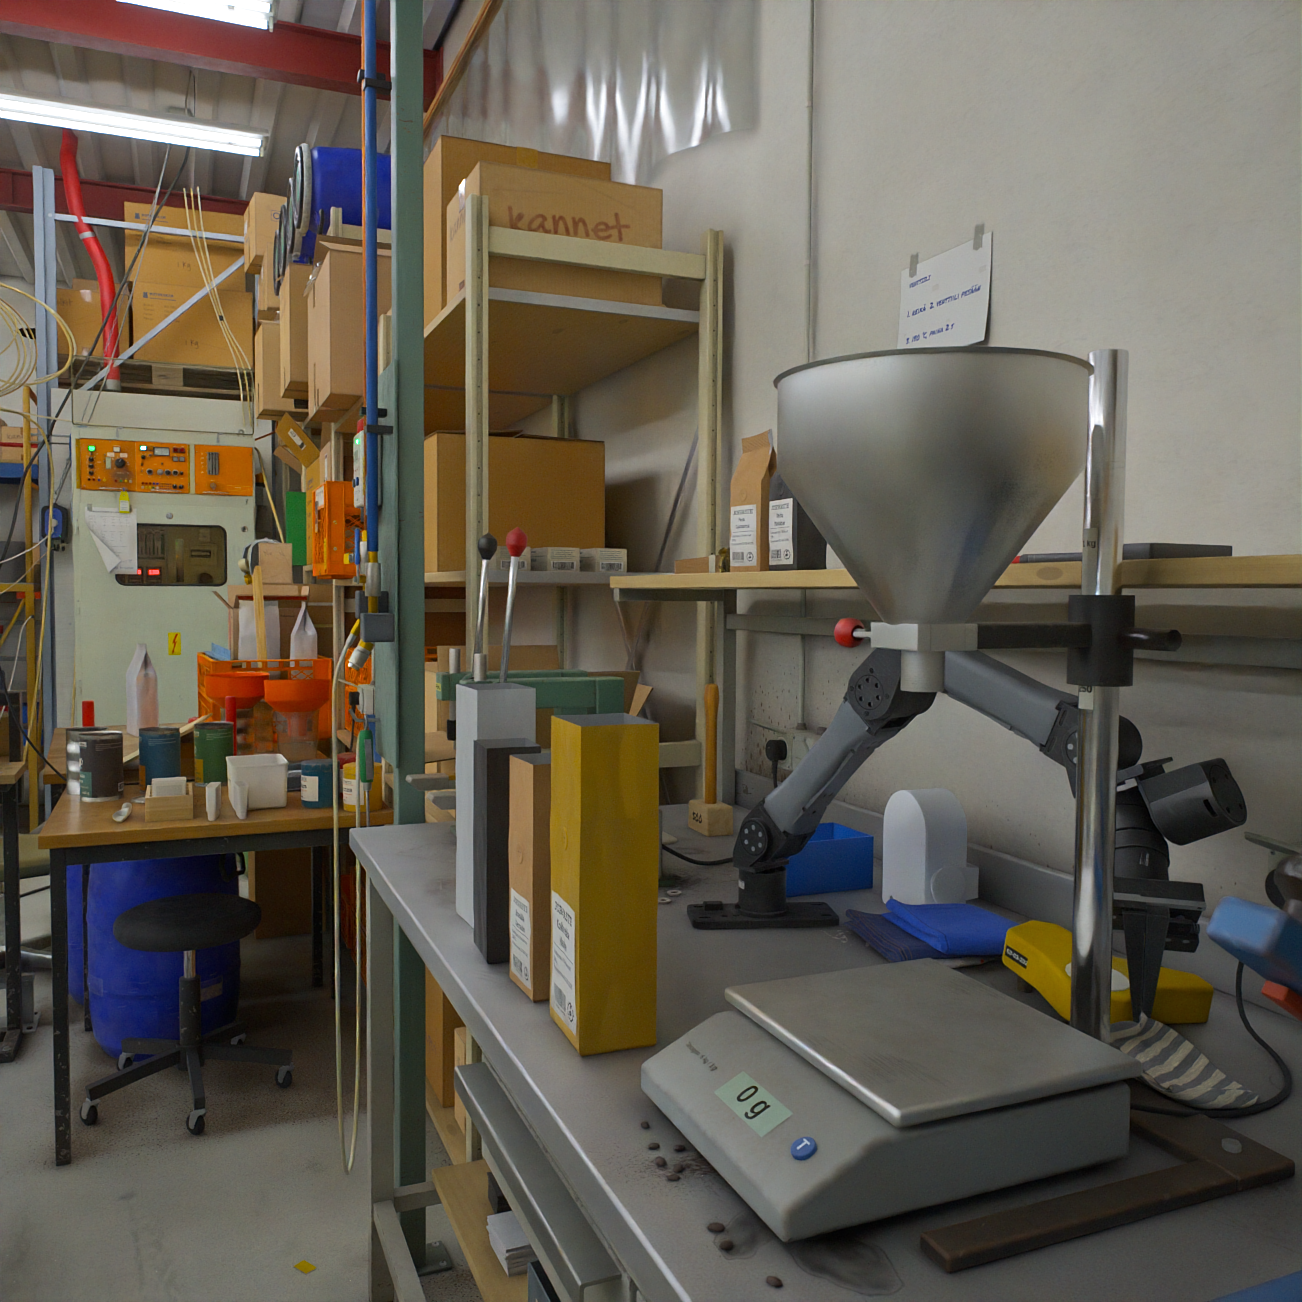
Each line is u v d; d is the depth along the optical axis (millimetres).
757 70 2164
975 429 740
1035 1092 764
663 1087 872
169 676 5134
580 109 3108
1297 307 1128
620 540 2866
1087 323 1389
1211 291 1222
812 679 2003
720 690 2189
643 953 1021
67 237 7307
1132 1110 881
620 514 2863
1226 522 1208
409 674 2016
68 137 5575
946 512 771
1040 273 1463
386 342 2945
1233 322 1197
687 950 1306
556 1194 948
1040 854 1476
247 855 4896
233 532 5211
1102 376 908
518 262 2136
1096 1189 763
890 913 1368
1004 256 1526
